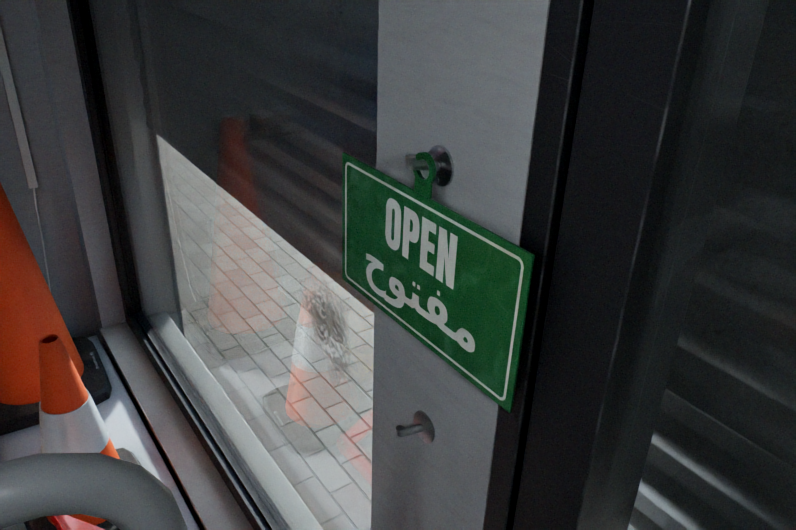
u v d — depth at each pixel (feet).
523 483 1.766
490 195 1.573
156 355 7.010
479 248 1.561
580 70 1.301
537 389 1.625
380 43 1.788
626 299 1.337
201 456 5.975
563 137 1.352
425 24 1.615
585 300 1.424
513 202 1.514
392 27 1.727
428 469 2.147
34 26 6.440
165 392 6.740
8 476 1.321
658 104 1.168
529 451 1.711
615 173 1.279
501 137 1.494
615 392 1.466
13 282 6.080
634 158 1.236
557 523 1.689
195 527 5.373
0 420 6.235
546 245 1.464
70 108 6.613
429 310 1.798
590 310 1.419
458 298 1.676
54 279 7.517
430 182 1.658
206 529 5.294
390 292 1.946
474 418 1.858
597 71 1.256
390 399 2.245
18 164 6.845
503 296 1.531
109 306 7.669
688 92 1.173
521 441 1.732
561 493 1.647
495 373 1.624
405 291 1.876
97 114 6.618
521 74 1.398
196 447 6.072
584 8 1.241
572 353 1.495
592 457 1.531
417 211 1.734
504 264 1.501
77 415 4.952
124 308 7.727
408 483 2.287
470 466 1.936
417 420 2.102
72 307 7.764
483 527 1.964
